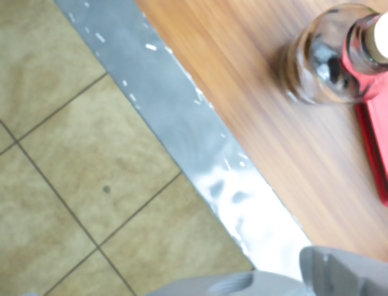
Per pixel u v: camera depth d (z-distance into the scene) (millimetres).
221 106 207
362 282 86
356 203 219
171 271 974
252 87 212
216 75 208
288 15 223
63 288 911
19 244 900
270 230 204
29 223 910
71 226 931
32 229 910
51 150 940
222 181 201
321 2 229
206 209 1013
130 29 199
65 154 946
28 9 965
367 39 130
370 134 219
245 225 201
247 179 205
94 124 971
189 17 208
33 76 950
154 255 969
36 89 948
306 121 218
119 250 950
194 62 206
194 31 208
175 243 984
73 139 955
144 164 989
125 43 198
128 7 200
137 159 986
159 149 1002
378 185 221
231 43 212
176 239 986
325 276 103
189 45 206
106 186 960
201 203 1012
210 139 202
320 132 219
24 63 948
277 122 213
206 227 1008
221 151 203
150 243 970
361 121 223
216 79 208
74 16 193
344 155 221
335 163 219
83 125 964
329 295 103
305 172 214
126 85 195
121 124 987
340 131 222
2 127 920
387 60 126
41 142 936
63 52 973
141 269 958
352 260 98
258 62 215
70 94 965
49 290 904
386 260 219
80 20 193
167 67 201
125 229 959
